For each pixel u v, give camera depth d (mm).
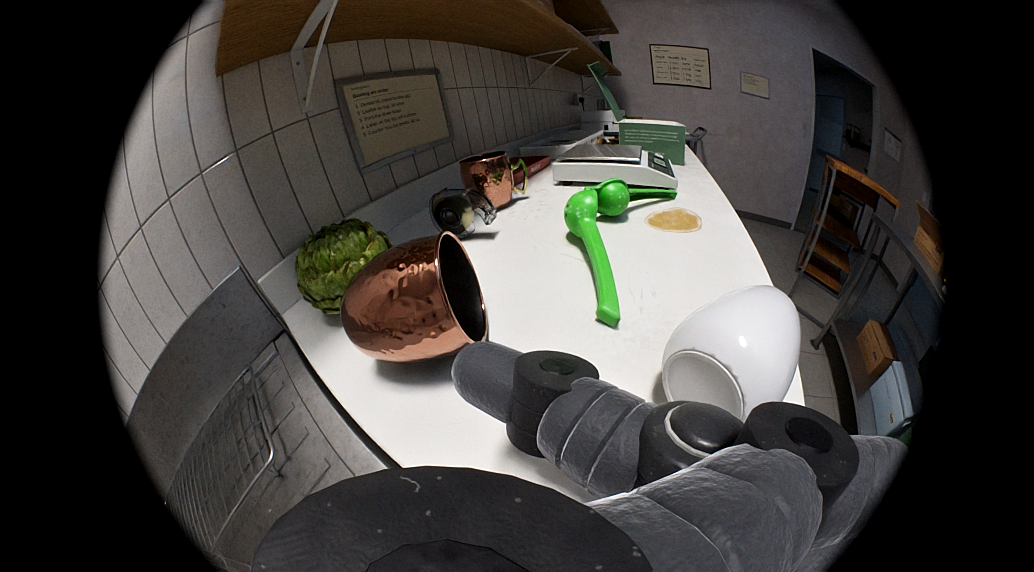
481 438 135
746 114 1382
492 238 345
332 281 203
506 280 262
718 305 100
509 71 688
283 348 249
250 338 228
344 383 177
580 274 250
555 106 1051
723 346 81
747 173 1715
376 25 236
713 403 86
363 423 145
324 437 157
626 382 150
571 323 201
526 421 58
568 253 285
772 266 1345
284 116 220
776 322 75
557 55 754
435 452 128
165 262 89
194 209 128
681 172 511
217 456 95
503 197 412
